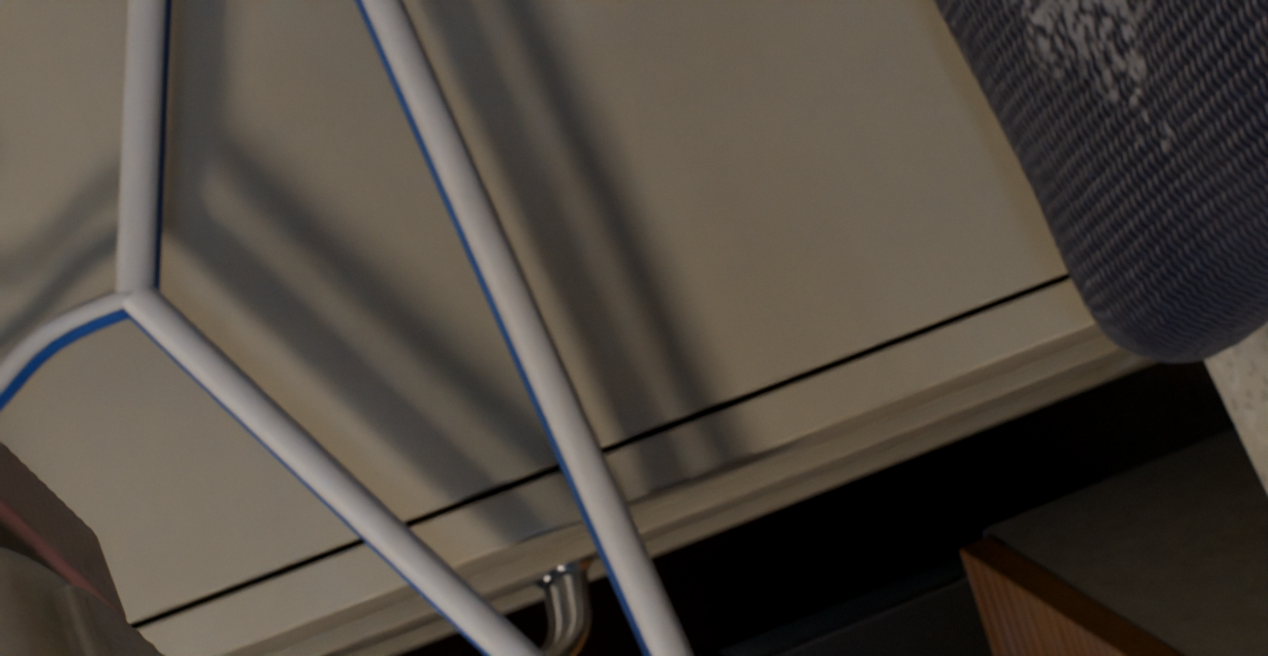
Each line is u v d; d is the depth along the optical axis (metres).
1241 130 0.637
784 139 0.855
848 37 0.865
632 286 0.839
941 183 0.860
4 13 0.828
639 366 0.835
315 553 0.811
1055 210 0.780
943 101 0.865
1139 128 0.697
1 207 0.817
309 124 0.835
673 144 0.850
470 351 0.828
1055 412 3.726
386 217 0.833
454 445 0.822
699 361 0.838
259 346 0.820
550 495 0.825
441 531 0.819
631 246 0.842
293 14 0.841
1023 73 0.760
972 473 4.216
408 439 0.821
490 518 0.821
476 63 0.846
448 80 0.844
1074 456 3.725
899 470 4.601
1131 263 0.744
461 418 0.824
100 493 0.805
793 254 0.848
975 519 4.277
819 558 4.561
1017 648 1.533
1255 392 0.825
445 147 0.788
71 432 0.807
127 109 0.779
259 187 0.829
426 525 0.818
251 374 0.818
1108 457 3.595
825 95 0.860
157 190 0.778
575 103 0.848
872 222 0.854
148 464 0.808
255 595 0.807
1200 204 0.686
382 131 0.838
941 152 0.862
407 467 0.819
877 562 4.579
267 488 0.812
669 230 0.844
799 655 2.658
